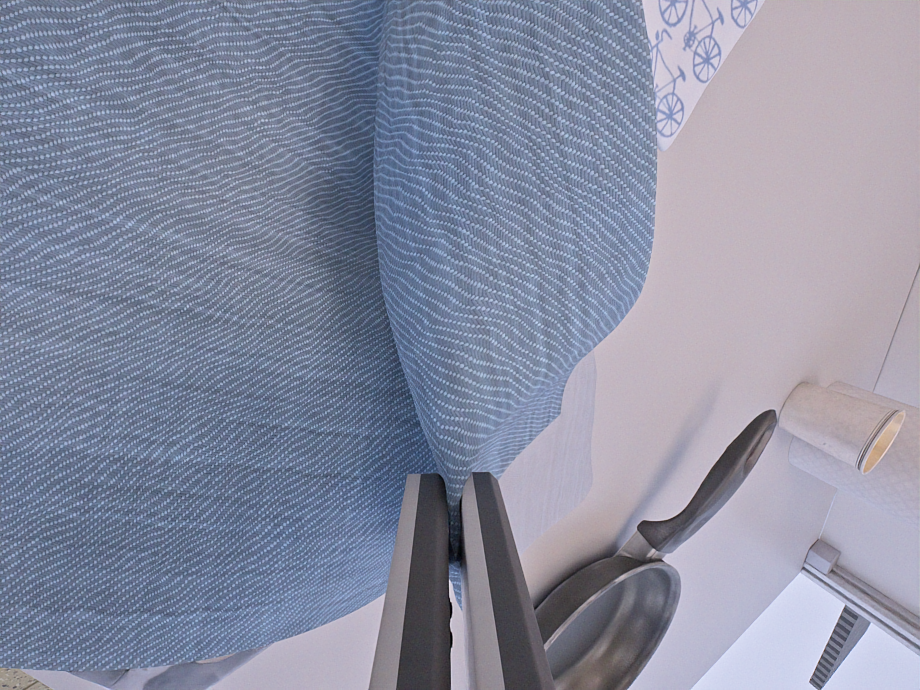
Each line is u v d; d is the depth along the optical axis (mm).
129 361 112
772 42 237
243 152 128
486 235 79
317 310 131
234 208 127
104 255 109
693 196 250
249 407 119
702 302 297
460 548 89
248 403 119
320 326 129
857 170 344
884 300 495
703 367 331
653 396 308
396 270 89
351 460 121
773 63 244
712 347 327
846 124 310
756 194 283
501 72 78
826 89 281
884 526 680
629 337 268
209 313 121
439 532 72
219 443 116
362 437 123
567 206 81
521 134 79
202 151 121
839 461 465
